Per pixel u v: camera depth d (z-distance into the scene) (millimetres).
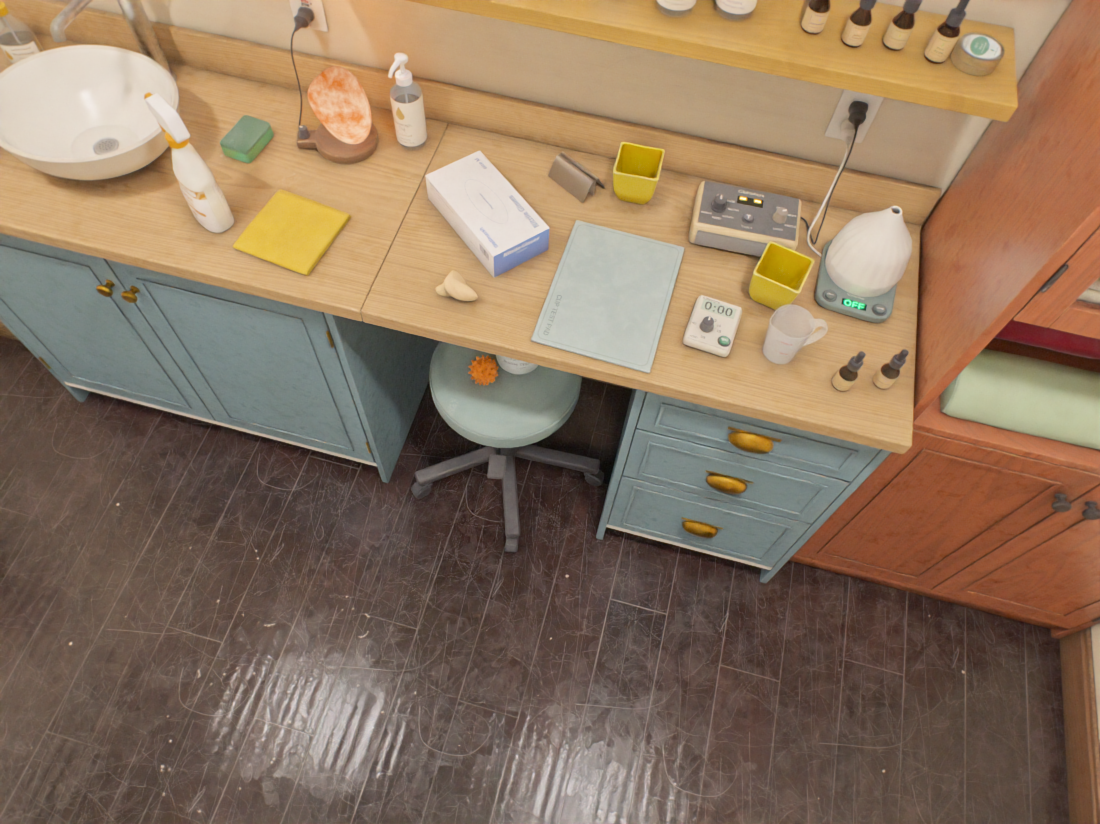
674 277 1496
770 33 1207
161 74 1553
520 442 1788
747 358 1420
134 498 2180
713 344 1400
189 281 1559
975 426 1437
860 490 1689
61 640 1990
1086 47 1088
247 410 2042
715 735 1934
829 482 1573
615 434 2329
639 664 2010
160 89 1583
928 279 1483
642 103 1537
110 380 2113
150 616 2026
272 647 1999
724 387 1388
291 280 1469
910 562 1921
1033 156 1168
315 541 2138
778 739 1935
